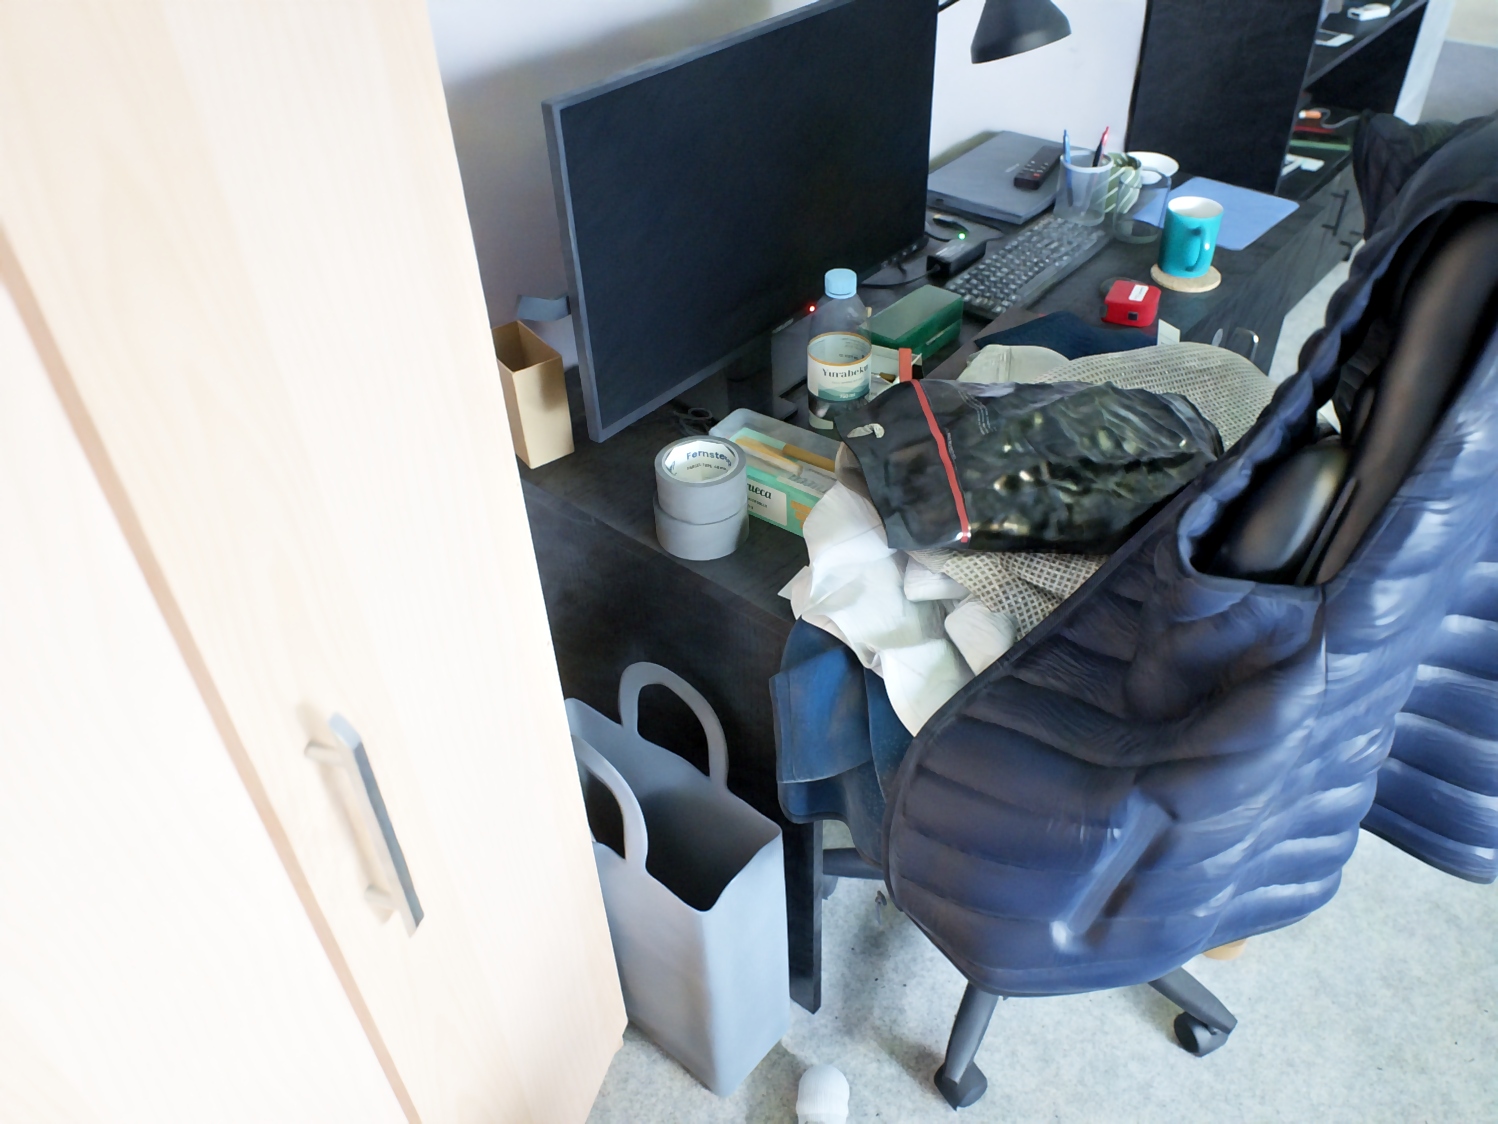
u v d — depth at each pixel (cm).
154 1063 72.4
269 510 67.9
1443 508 79.2
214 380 61.9
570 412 150.5
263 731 70.8
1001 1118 151.7
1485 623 98.3
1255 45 243.0
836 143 139.5
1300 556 85.0
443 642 90.3
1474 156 74.9
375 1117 94.4
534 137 141.4
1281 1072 155.0
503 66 134.0
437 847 95.0
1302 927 171.7
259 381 65.2
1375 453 82.2
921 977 167.7
